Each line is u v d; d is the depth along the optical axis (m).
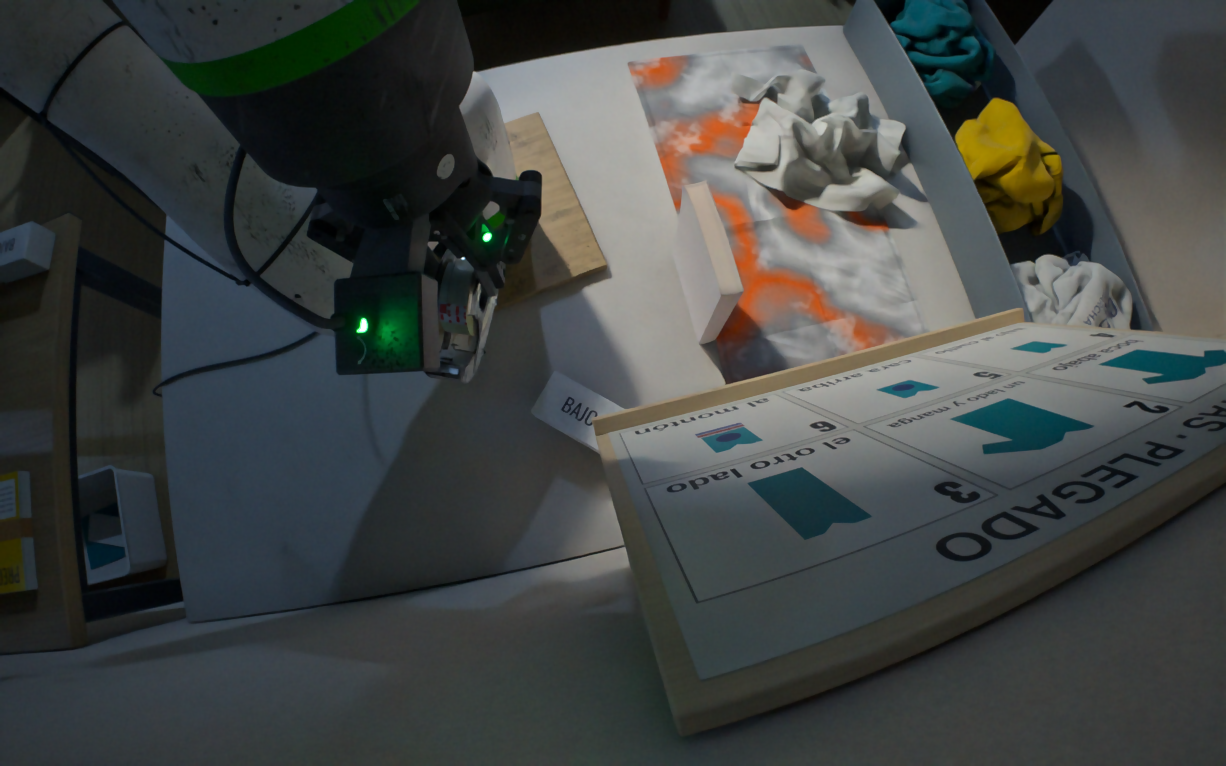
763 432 0.349
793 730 0.123
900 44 0.725
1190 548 0.125
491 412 0.684
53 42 0.253
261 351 0.689
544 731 0.159
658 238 0.747
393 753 0.155
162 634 0.520
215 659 0.347
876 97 0.828
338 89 0.144
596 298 0.723
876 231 0.764
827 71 0.835
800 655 0.140
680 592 0.188
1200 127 0.700
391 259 0.225
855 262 0.751
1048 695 0.094
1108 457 0.187
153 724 0.194
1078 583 0.142
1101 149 0.936
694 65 0.822
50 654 0.423
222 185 0.370
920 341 0.461
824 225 0.762
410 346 0.219
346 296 0.219
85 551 1.262
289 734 0.179
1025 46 1.044
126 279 0.711
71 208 1.535
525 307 0.717
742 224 0.753
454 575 0.635
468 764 0.141
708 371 0.706
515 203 0.274
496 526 0.651
